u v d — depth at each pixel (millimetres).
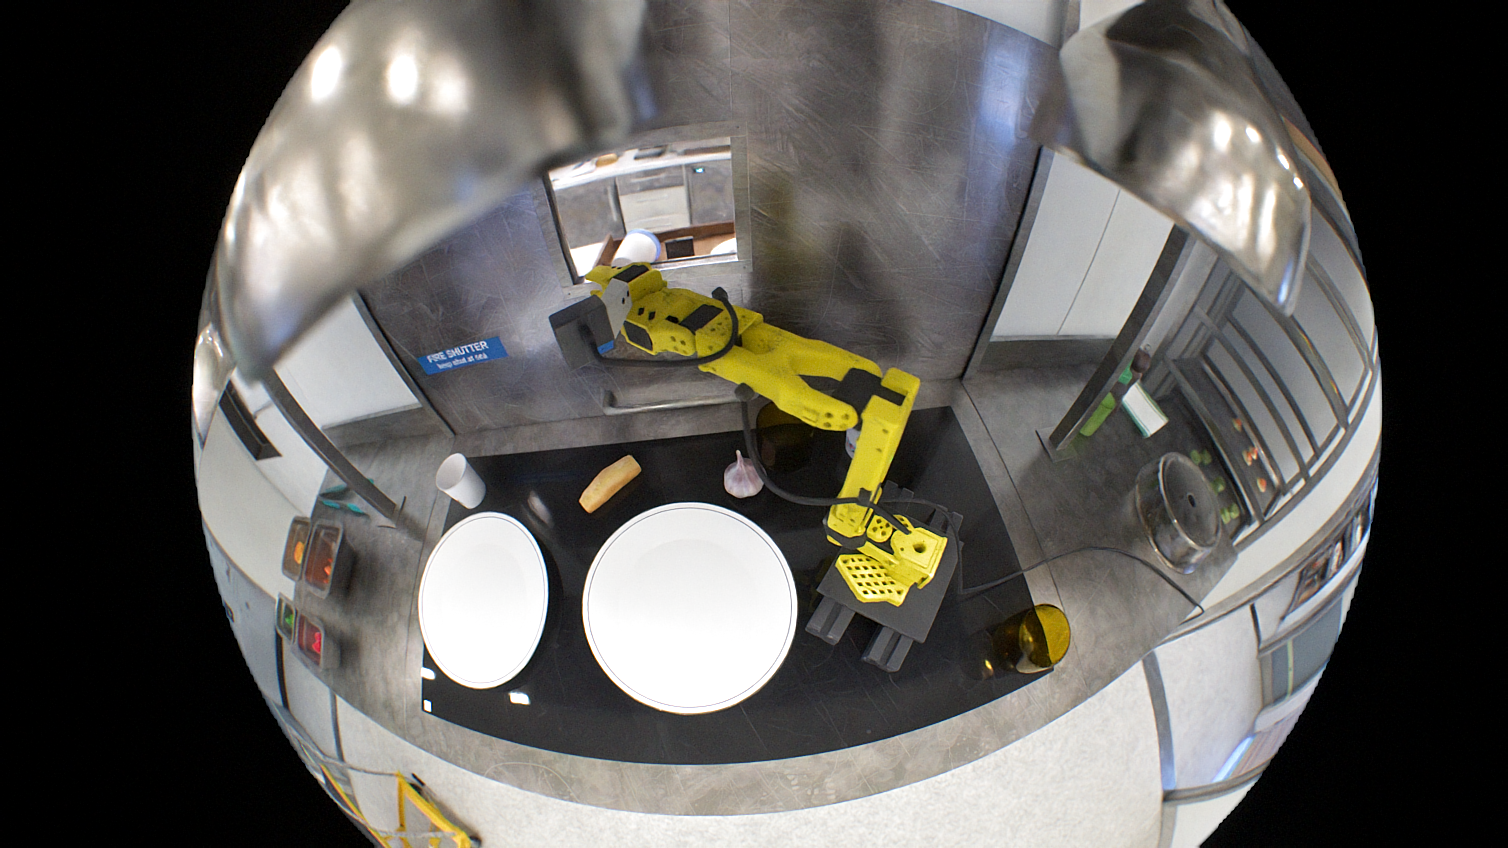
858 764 298
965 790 758
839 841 677
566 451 561
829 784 283
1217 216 55
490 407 547
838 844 669
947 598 424
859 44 261
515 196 317
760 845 669
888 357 613
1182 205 65
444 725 249
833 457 565
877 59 274
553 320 236
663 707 321
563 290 424
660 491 523
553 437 581
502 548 436
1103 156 84
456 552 416
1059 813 584
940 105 315
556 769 260
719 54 258
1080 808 564
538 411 578
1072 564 437
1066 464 552
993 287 525
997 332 639
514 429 589
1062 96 93
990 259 485
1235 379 630
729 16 227
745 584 435
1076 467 547
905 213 423
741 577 441
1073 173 395
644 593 420
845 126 334
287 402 204
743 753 306
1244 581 512
